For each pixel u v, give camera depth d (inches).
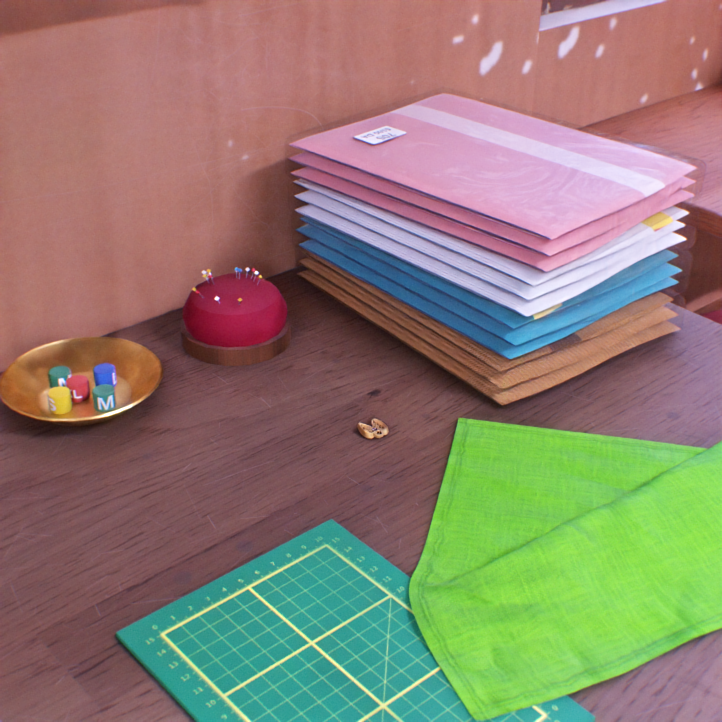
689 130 41.64
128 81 28.55
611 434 27.16
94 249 29.80
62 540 23.46
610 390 28.89
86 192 28.97
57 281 29.42
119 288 30.81
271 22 30.77
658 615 21.73
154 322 31.62
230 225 32.55
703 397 28.67
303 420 27.47
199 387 28.70
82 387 27.56
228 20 29.83
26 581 22.36
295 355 30.16
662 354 30.52
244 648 20.73
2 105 26.57
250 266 33.67
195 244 31.97
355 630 21.18
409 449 26.48
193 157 30.77
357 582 22.32
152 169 30.04
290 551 23.10
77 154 28.38
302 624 21.29
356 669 20.33
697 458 25.30
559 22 39.23
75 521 24.00
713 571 22.82
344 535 23.56
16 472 25.47
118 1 27.52
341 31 32.52
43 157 27.79
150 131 29.54
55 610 21.67
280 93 31.91
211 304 29.48
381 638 21.01
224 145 31.31
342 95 33.49
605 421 27.64
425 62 35.24
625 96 42.98
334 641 20.92
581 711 19.57
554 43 39.02
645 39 42.43
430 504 24.69
